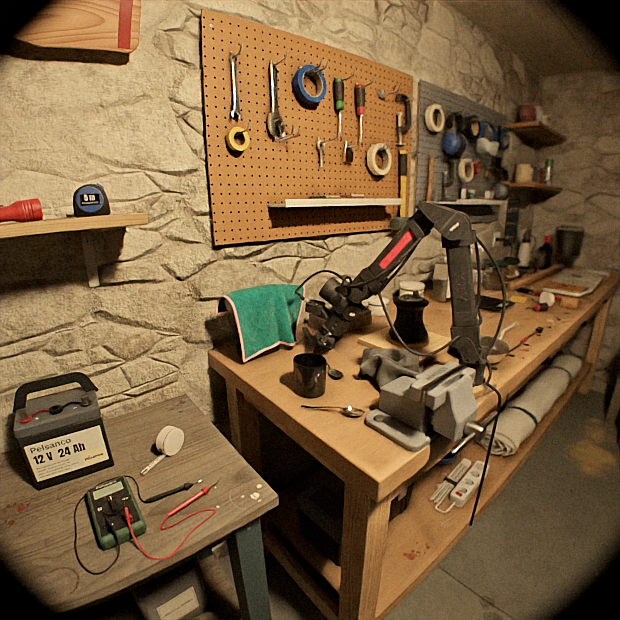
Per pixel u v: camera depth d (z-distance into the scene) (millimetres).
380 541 706
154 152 840
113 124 766
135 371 934
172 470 732
